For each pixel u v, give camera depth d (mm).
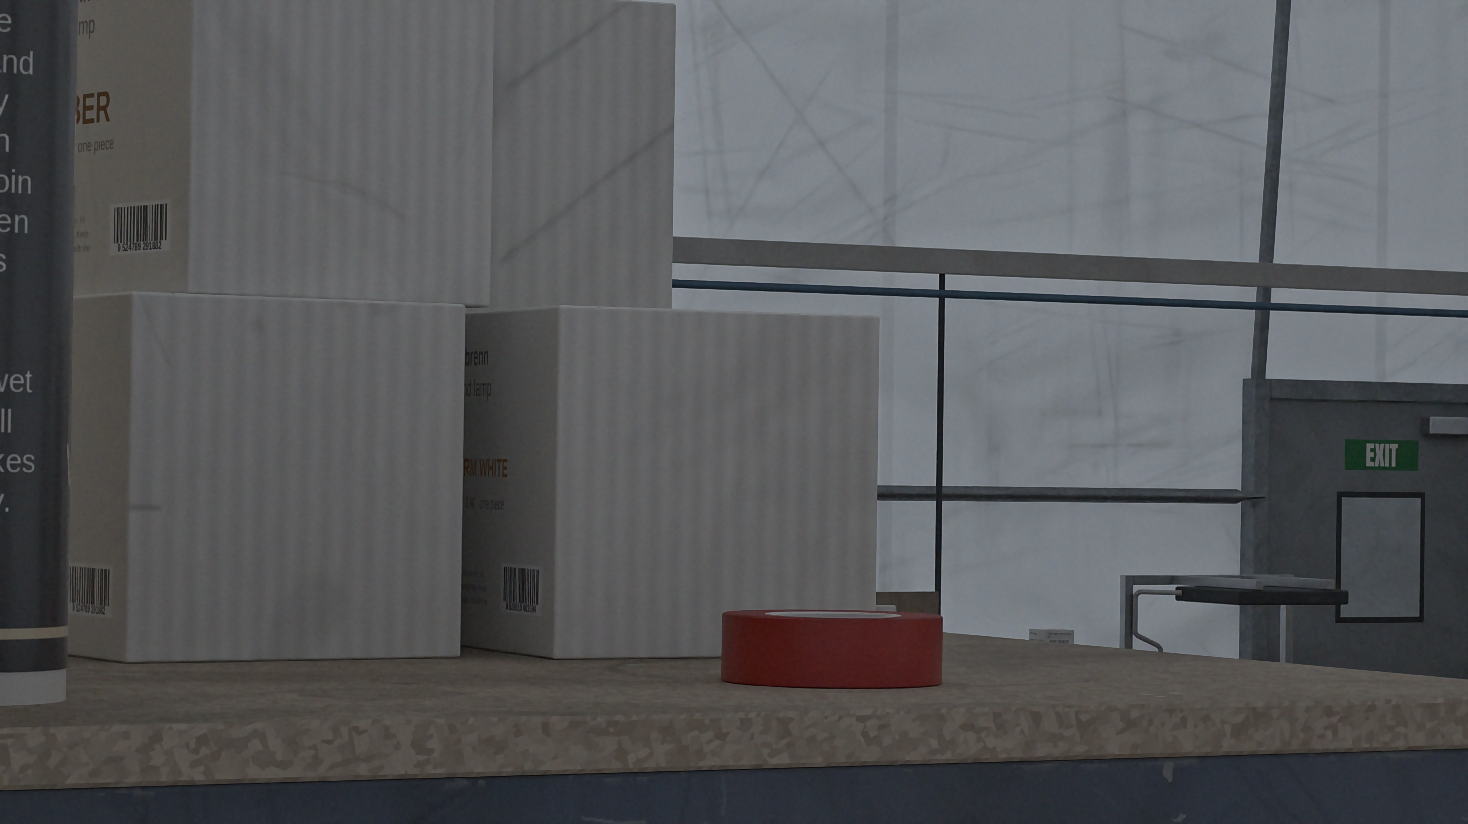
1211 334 12222
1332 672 1147
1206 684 1074
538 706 938
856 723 940
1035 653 1237
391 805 882
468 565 1222
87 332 1129
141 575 1103
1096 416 12014
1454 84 12678
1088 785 972
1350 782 1010
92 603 1122
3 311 913
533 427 1173
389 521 1145
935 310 11741
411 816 884
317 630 1133
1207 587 11473
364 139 1153
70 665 1089
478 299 1180
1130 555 12076
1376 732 1014
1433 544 12564
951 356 11767
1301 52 12389
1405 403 12513
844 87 11592
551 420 1160
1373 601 12446
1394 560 12487
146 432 1104
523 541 1179
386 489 1145
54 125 924
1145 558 12103
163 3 1127
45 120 921
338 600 1136
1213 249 12225
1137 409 12087
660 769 916
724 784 923
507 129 1261
